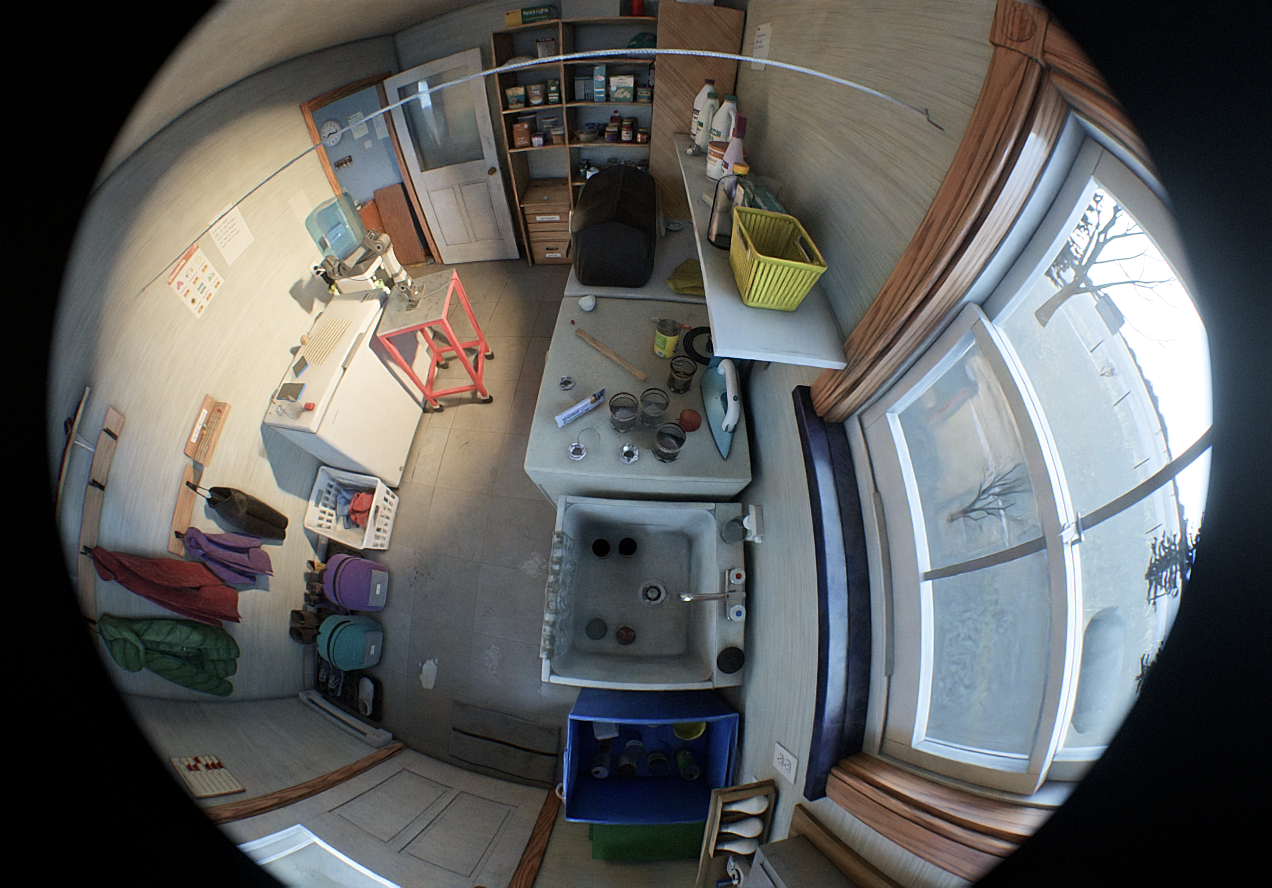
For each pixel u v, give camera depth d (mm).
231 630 577
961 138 161
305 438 1152
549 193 2306
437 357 2060
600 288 1223
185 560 431
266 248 904
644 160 2184
